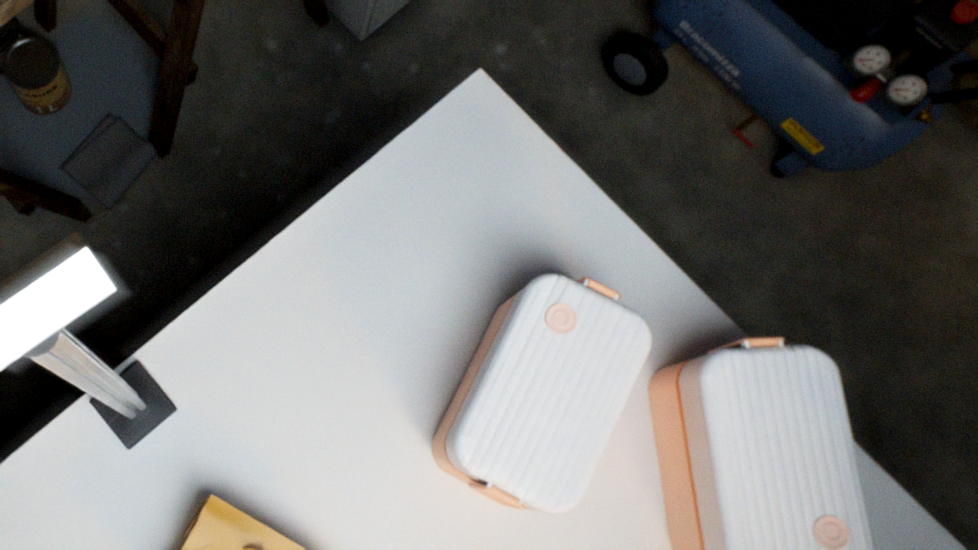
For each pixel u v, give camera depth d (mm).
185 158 1784
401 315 850
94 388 588
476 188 876
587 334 735
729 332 840
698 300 847
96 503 817
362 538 806
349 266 861
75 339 509
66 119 1804
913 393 1660
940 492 1622
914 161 1756
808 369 725
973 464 1632
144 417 821
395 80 1814
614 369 728
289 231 870
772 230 1731
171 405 823
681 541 779
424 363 839
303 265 862
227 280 860
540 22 1834
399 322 848
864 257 1716
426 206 872
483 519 808
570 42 1823
